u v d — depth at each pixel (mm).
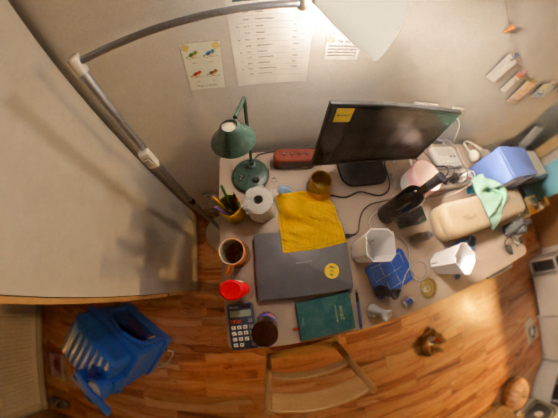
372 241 679
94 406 776
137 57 387
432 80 549
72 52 304
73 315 1062
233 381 1005
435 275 622
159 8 298
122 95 475
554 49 293
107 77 406
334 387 473
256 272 609
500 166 640
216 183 1084
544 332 903
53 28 232
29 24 191
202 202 1299
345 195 750
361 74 540
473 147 905
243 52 446
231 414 901
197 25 358
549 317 881
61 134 352
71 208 385
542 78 432
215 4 322
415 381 969
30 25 194
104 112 507
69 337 588
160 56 405
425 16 347
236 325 548
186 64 445
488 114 703
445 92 597
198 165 898
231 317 558
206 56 437
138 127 608
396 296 502
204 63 455
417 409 867
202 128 684
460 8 303
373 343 1114
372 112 471
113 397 845
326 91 600
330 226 673
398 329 1145
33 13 178
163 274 839
